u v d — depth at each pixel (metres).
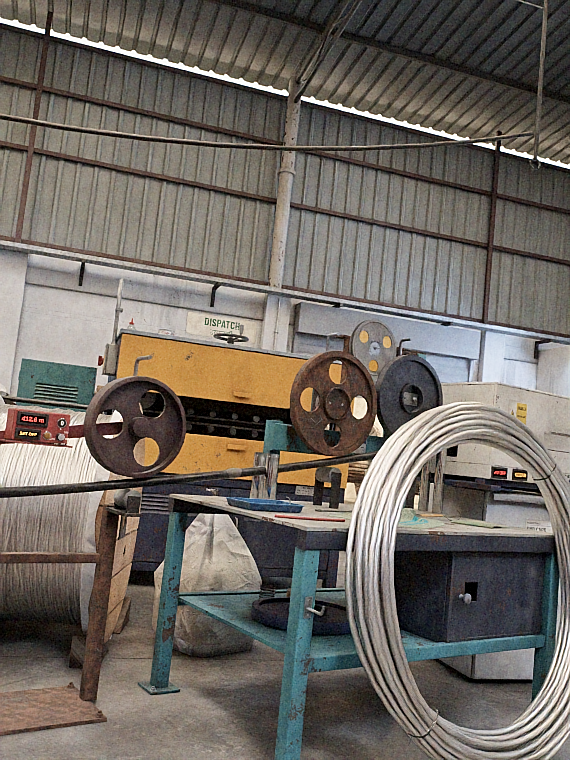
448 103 9.605
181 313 8.451
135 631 3.162
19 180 8.231
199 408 4.670
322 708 2.434
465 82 9.127
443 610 2.213
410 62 8.827
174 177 8.726
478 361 9.634
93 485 2.166
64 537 2.578
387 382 2.871
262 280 9.064
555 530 2.452
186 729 2.138
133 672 2.607
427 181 9.883
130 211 8.615
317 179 9.384
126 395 2.242
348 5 7.919
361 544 1.860
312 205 9.339
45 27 8.328
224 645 2.933
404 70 8.982
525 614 2.412
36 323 7.950
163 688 2.442
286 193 8.953
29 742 1.941
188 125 8.874
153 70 8.814
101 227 8.498
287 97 9.247
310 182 9.352
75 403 4.932
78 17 8.448
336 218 9.431
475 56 8.612
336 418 2.696
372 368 2.943
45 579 2.604
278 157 9.209
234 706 2.368
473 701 2.673
